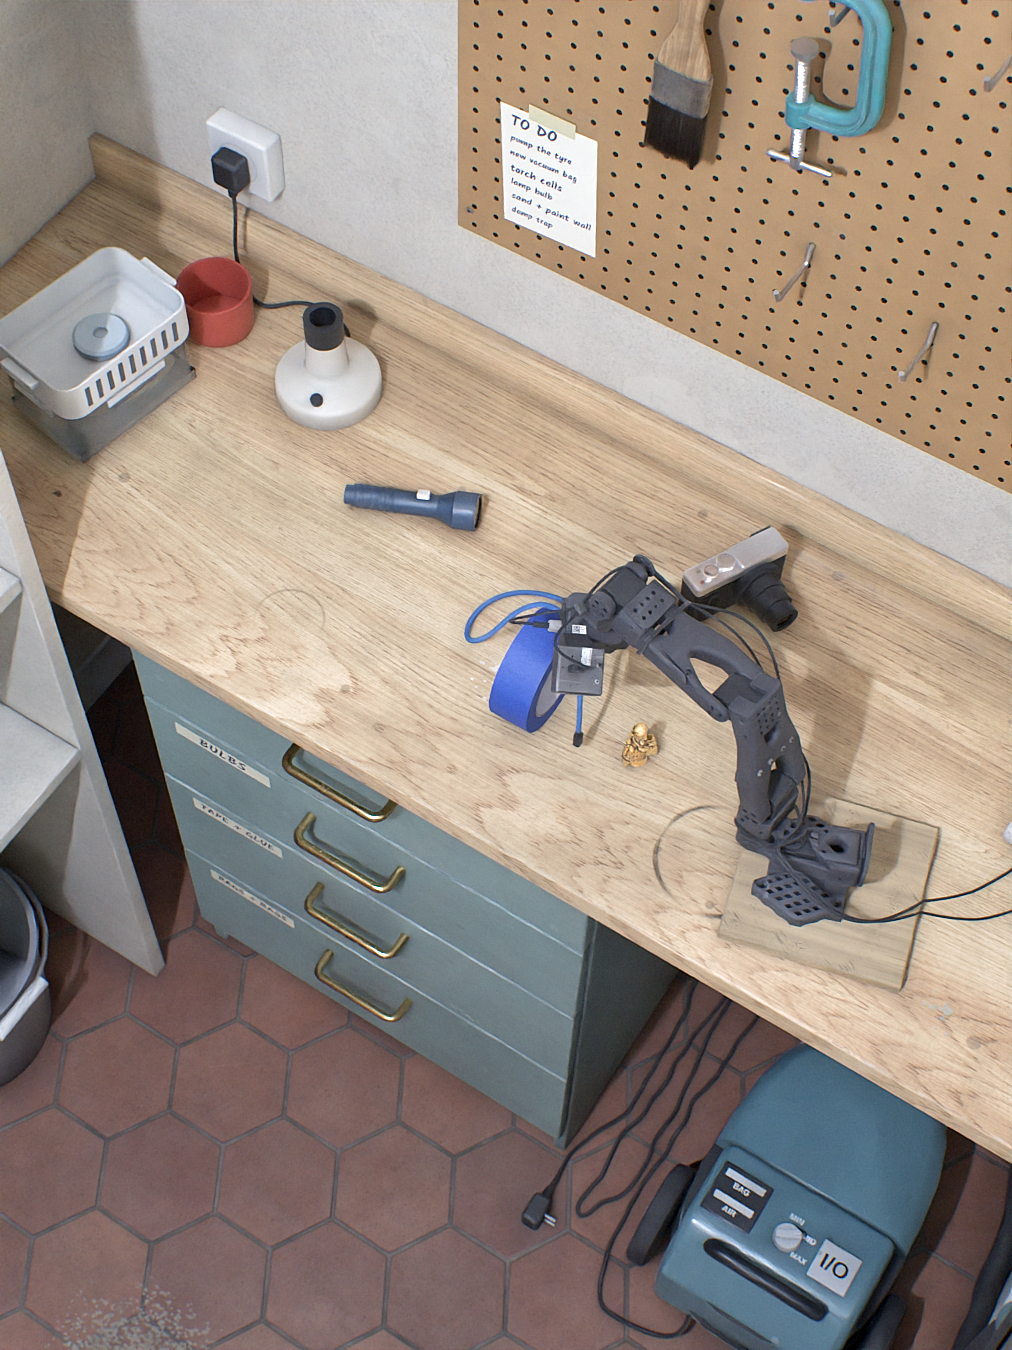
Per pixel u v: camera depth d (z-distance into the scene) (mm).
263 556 2079
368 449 2155
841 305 1803
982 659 2026
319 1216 2618
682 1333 2546
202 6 2040
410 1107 2698
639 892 1884
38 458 2142
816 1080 2512
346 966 2536
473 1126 2685
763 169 1732
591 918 2008
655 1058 2740
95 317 2125
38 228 2317
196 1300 2559
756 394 2002
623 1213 2626
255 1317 2549
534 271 2056
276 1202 2627
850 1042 1808
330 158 2109
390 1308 2558
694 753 1964
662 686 2004
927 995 1833
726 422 2063
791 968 1845
